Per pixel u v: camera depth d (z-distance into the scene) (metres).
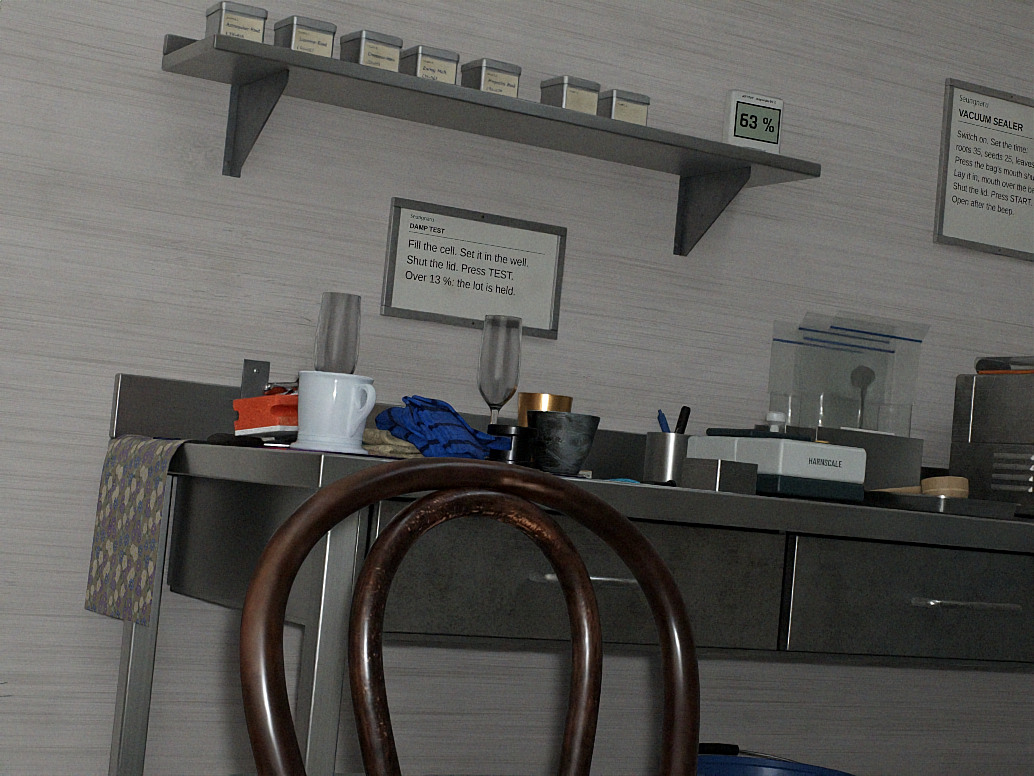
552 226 2.970
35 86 2.564
